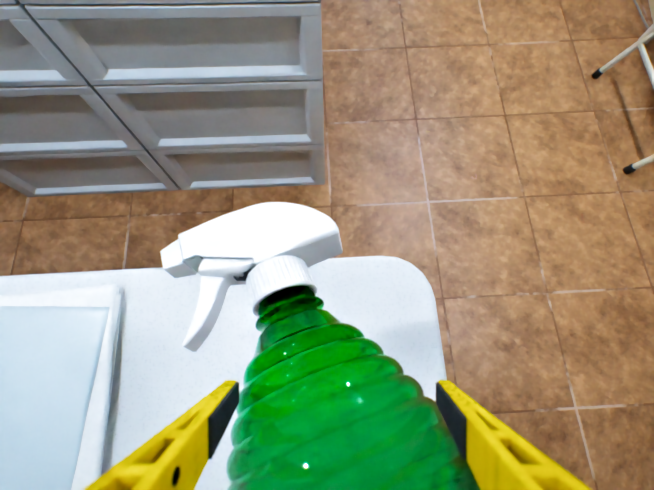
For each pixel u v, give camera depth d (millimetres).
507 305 1155
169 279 410
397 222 1233
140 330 393
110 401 371
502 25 1507
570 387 1085
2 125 913
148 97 847
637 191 1288
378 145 1324
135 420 367
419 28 1495
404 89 1402
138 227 1210
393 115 1365
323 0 1531
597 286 1179
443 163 1307
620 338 1131
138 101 858
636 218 1255
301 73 784
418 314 404
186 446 87
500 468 80
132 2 617
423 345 394
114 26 674
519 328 1133
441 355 392
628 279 1189
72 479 341
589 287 1178
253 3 633
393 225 1230
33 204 1227
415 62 1442
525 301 1160
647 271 1199
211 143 1007
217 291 174
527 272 1189
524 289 1171
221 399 113
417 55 1453
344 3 1528
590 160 1321
